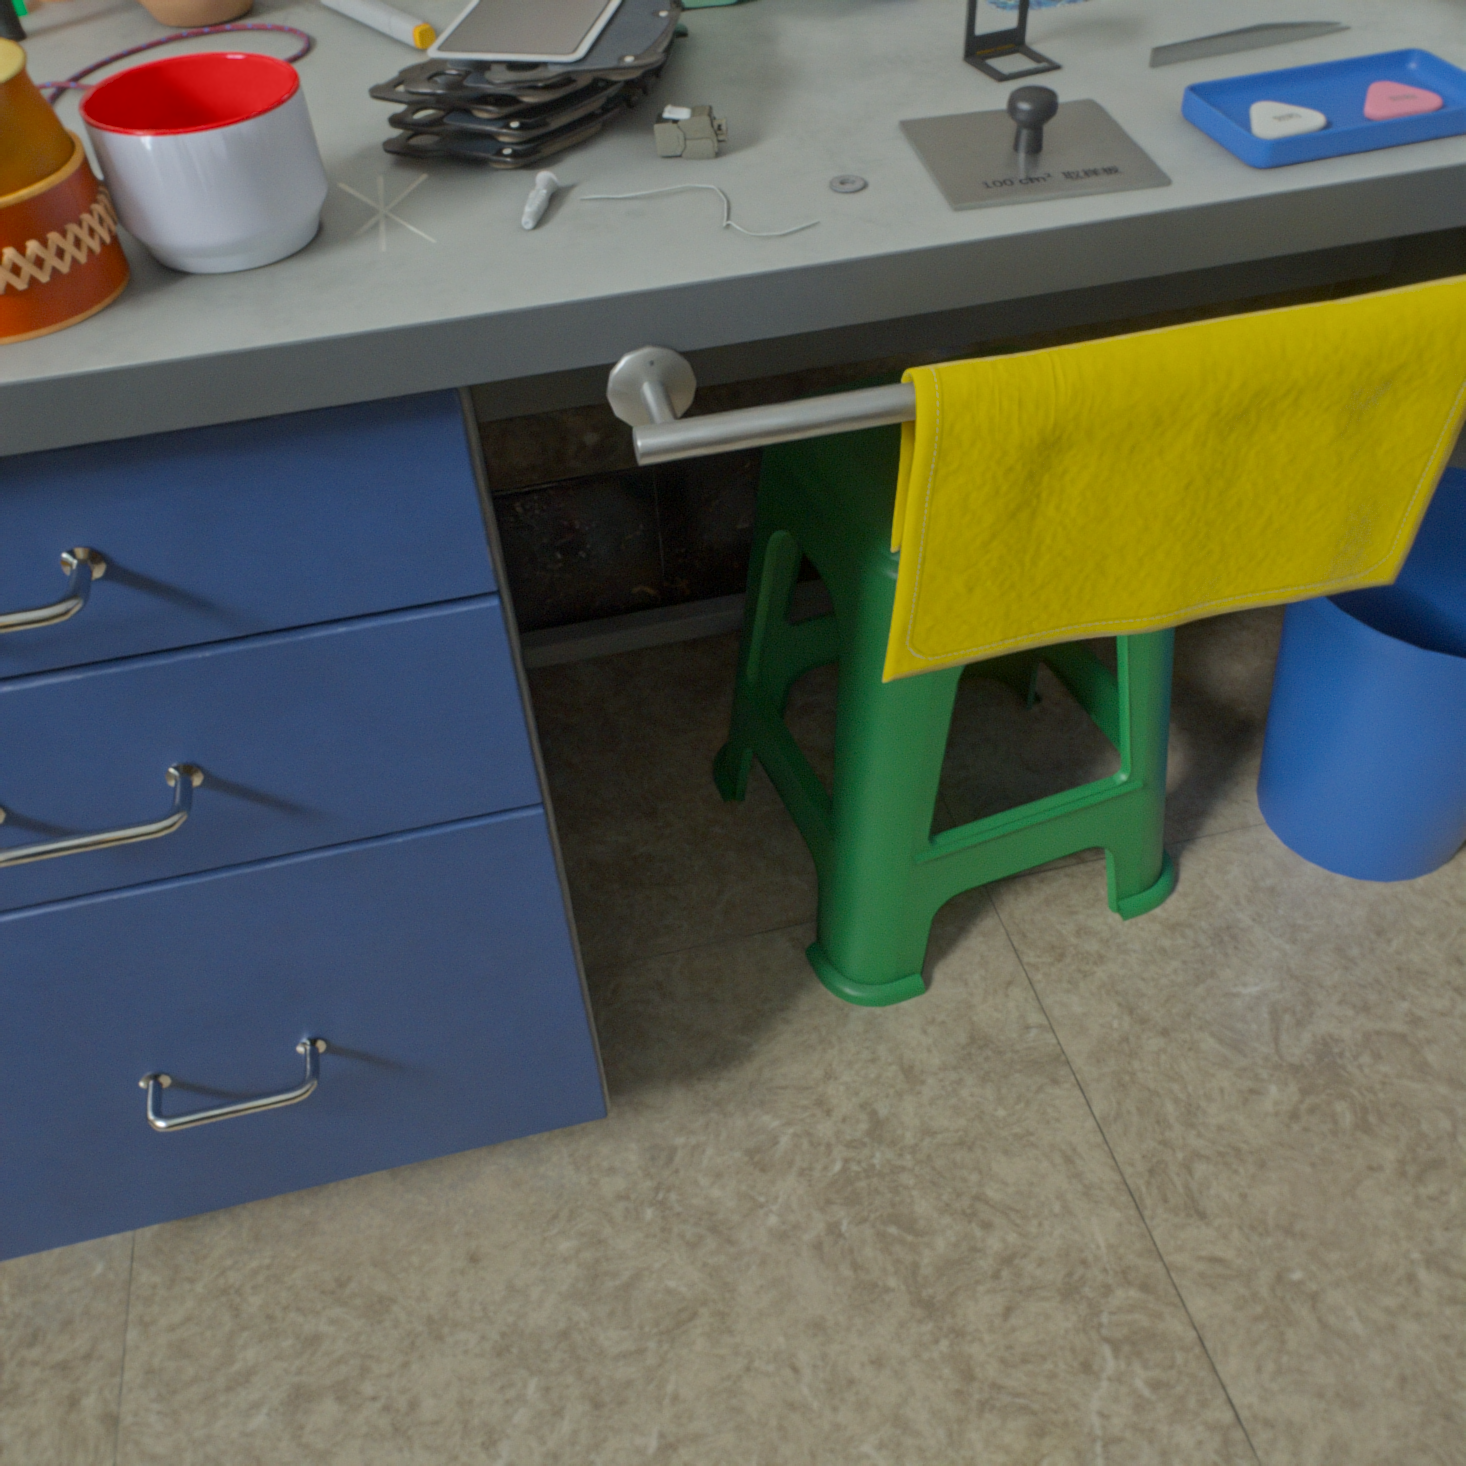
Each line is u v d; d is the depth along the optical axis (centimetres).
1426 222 64.2
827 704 155.0
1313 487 65.7
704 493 156.3
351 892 82.5
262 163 56.9
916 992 126.3
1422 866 132.4
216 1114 87.9
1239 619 162.4
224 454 61.3
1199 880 135.1
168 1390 104.7
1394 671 114.2
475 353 57.5
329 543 65.6
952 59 74.4
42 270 55.0
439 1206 114.2
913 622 65.7
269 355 55.5
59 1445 102.3
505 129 65.3
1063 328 153.0
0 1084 87.0
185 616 66.5
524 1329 106.7
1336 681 119.6
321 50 79.3
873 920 121.1
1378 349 61.0
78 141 56.7
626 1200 113.9
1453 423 65.1
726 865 138.9
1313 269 145.3
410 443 63.0
